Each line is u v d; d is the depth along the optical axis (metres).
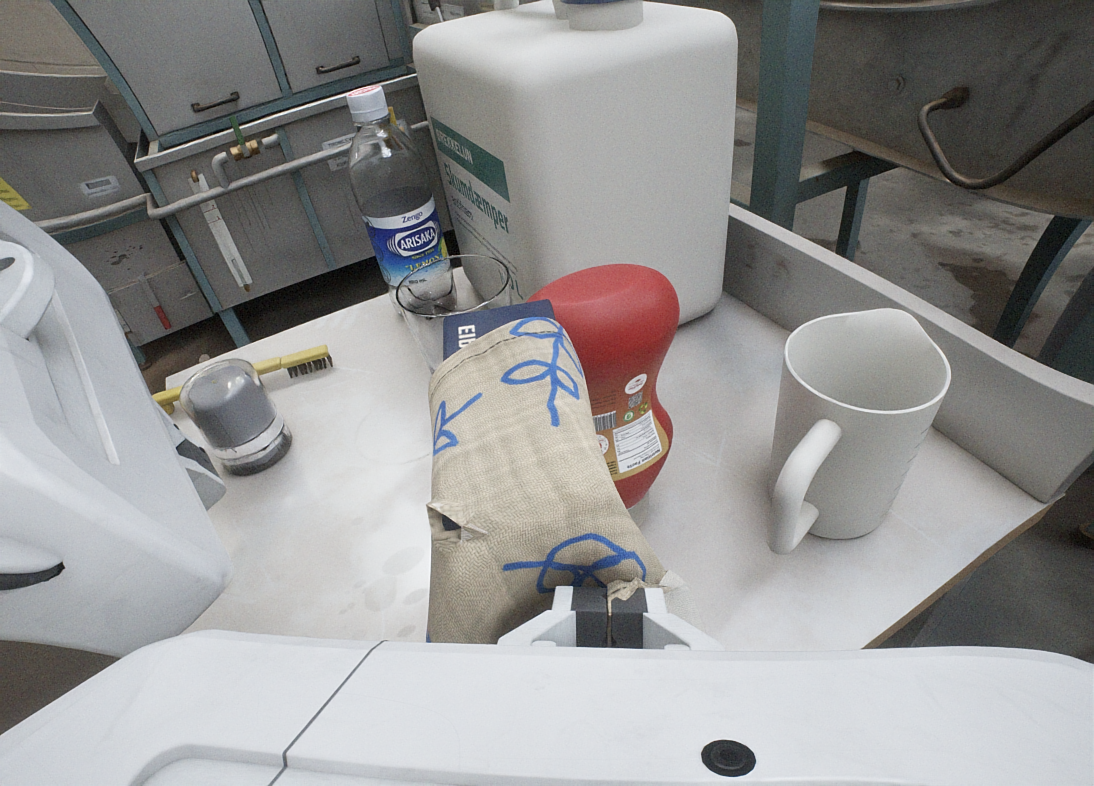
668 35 0.382
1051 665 0.107
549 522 0.159
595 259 0.454
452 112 0.467
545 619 0.148
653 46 0.380
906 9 0.547
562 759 0.089
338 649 0.120
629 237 0.458
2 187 1.822
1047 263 1.164
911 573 0.349
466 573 0.159
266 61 1.876
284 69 1.981
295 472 0.481
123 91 1.757
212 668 0.112
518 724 0.097
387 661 0.116
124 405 0.182
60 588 0.127
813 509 0.358
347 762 0.089
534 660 0.115
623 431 0.338
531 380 0.190
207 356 2.261
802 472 0.292
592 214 0.430
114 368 0.199
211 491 0.241
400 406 0.526
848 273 0.450
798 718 0.095
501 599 0.168
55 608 0.128
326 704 0.102
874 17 0.600
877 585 0.347
